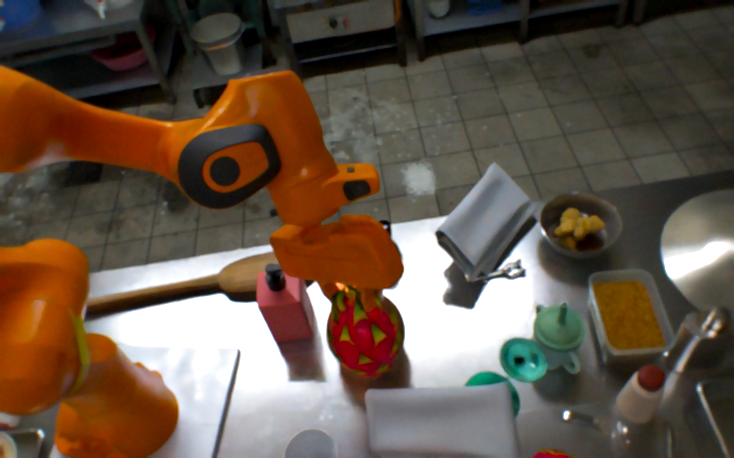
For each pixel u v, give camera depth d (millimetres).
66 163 2893
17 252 761
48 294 767
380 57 3100
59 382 731
